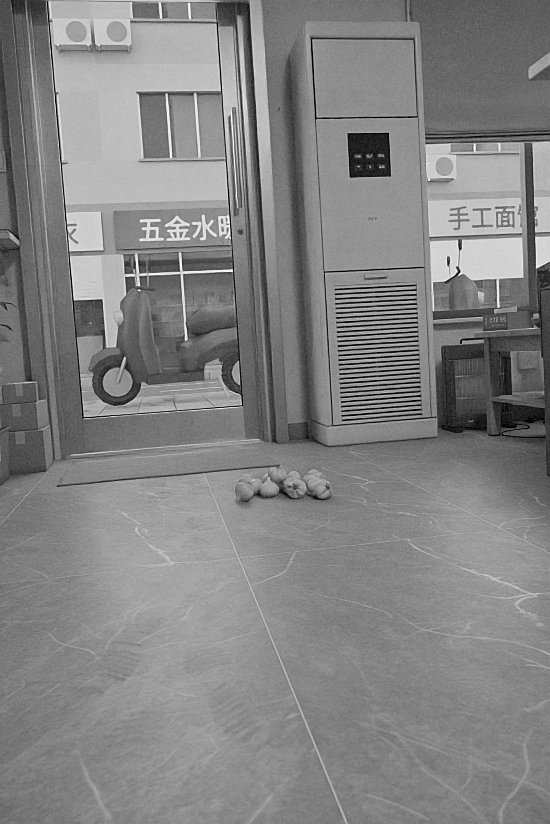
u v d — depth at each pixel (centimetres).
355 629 109.7
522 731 78.9
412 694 88.6
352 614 115.8
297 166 317.9
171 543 165.9
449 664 96.1
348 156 294.3
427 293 304.2
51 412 314.9
